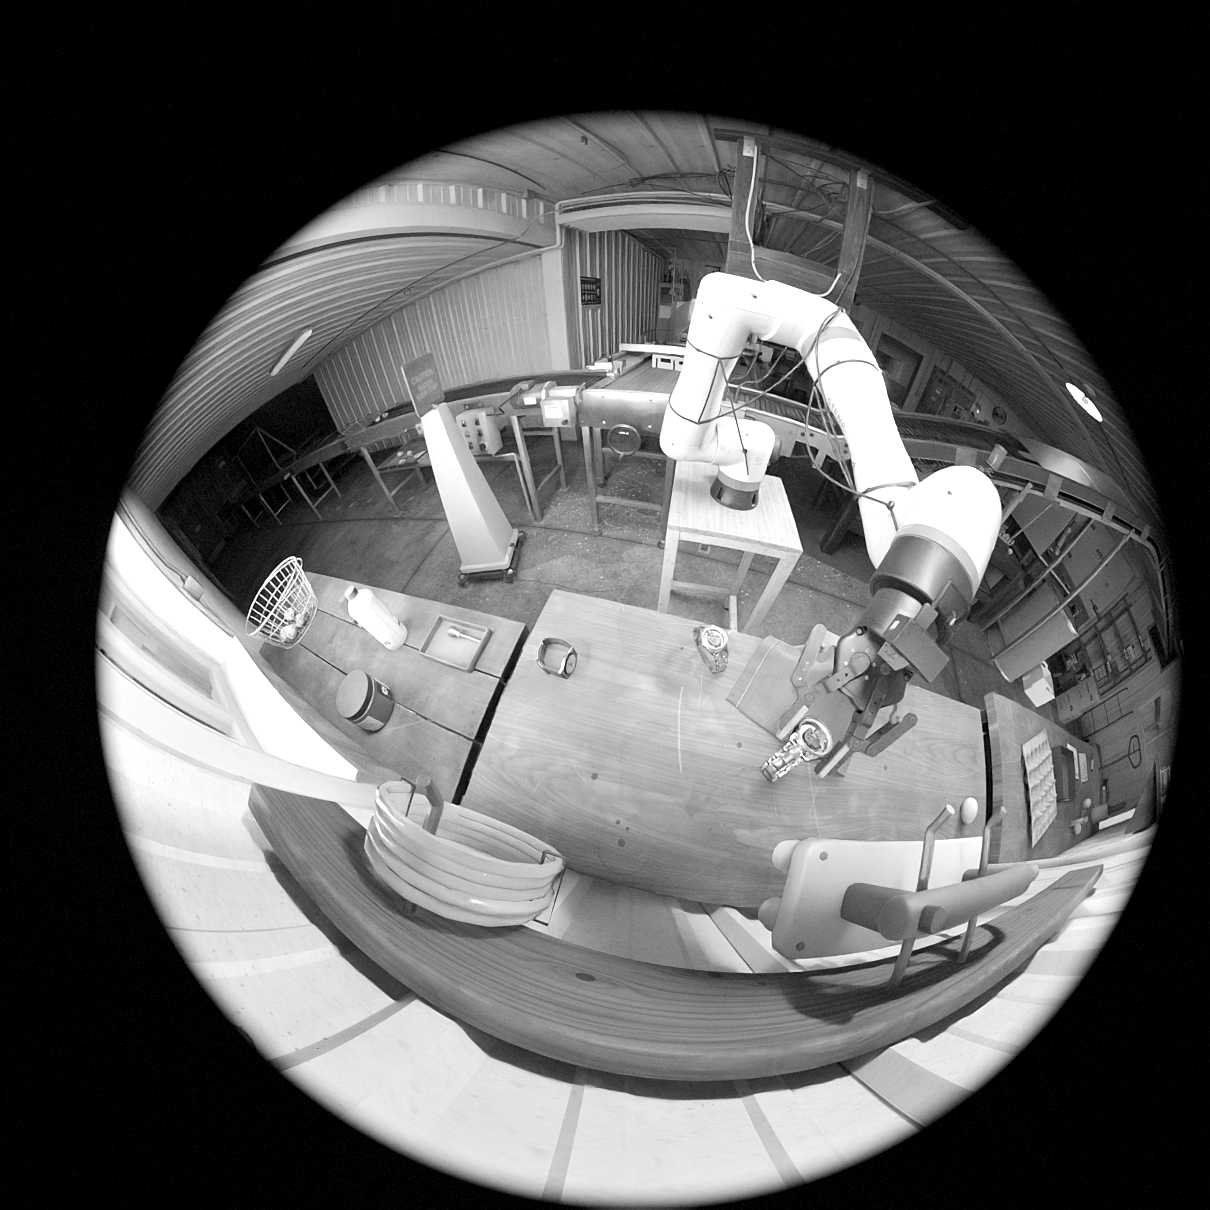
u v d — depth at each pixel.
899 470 0.258
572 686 0.489
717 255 1.744
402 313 1.168
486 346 1.775
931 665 0.141
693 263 2.241
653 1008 0.081
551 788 0.417
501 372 2.067
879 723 0.463
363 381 1.852
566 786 0.419
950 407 1.848
